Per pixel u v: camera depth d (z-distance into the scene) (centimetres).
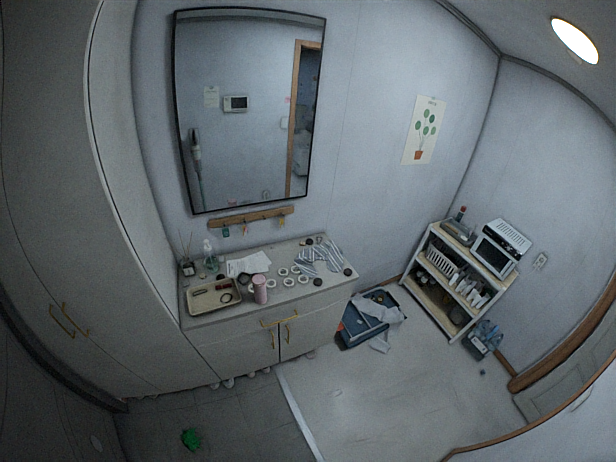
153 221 68.2
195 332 74.8
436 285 204.7
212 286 86.7
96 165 30.9
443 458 82.8
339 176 107.0
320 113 82.8
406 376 139.8
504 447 42.6
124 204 44.1
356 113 89.3
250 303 83.7
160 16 36.8
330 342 145.6
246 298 85.3
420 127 109.8
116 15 20.0
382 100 90.1
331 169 102.4
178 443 83.2
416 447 94.7
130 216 47.3
